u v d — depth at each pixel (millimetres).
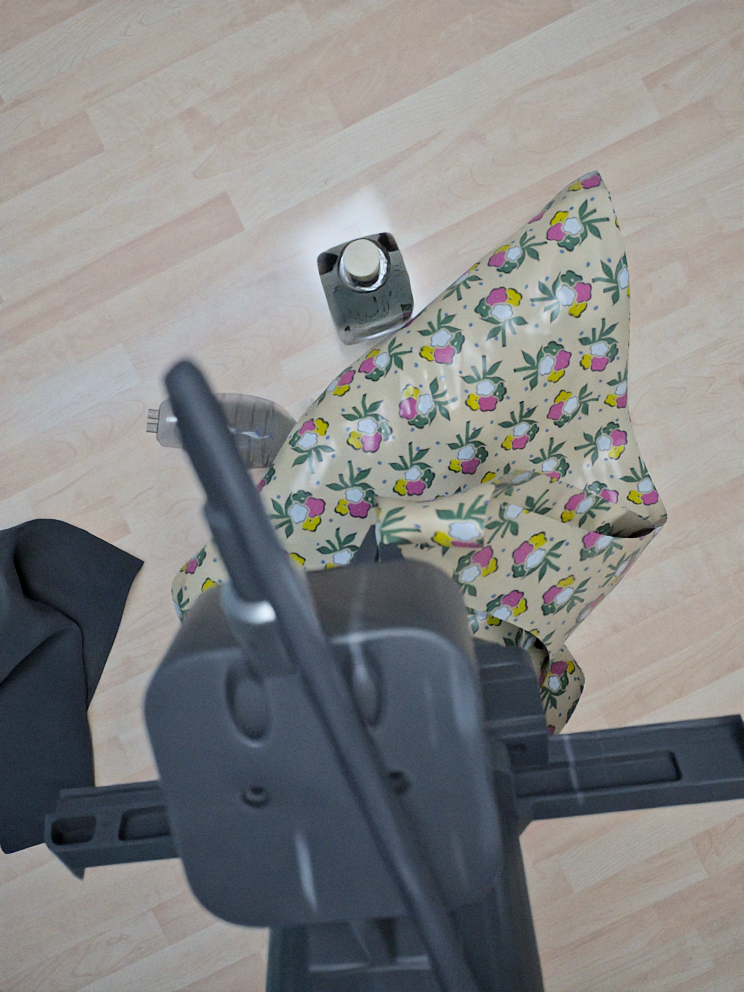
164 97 438
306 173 438
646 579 443
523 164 437
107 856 204
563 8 434
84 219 440
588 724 446
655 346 439
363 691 115
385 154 437
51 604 445
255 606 104
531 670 192
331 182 438
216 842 121
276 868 122
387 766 116
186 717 115
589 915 449
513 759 192
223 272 440
